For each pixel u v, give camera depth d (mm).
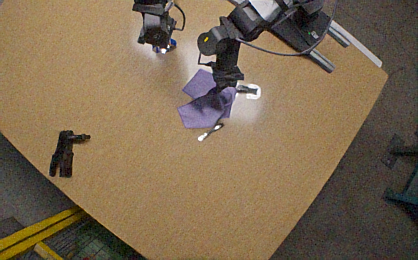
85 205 871
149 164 877
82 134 837
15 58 890
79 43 892
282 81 889
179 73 889
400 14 1670
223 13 897
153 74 888
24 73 887
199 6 898
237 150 880
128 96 885
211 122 862
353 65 893
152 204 873
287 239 1608
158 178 876
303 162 879
